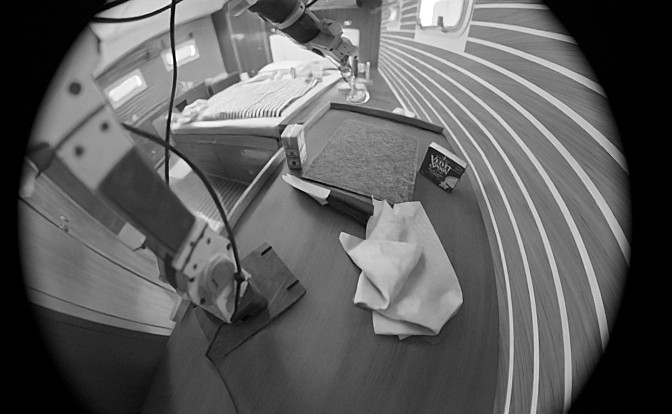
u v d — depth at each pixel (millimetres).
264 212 403
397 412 178
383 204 377
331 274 322
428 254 329
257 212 404
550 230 155
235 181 1632
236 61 2261
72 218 239
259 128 985
